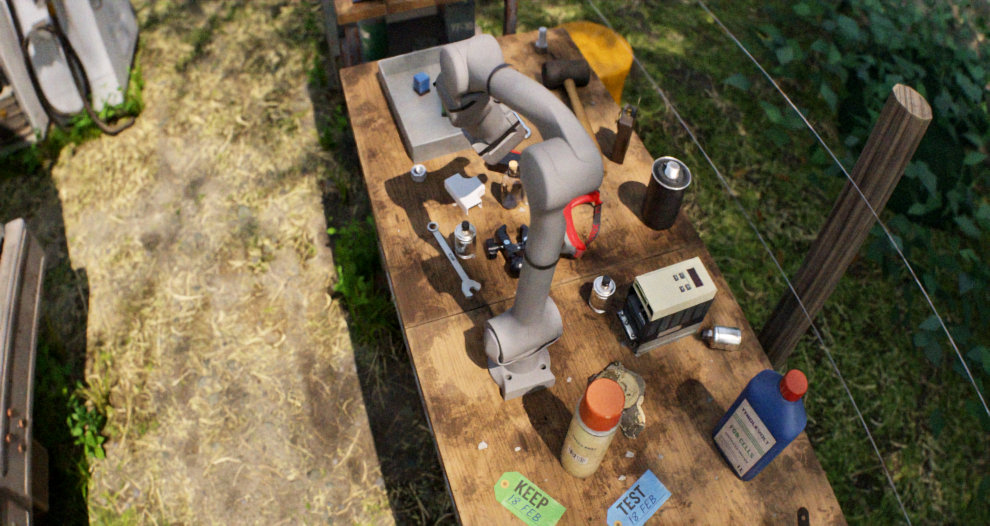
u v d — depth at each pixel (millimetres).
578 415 820
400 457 1818
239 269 2165
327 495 1738
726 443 930
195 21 3098
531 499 917
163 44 2981
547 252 750
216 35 3004
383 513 1719
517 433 977
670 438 978
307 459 1795
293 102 2678
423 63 1460
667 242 1201
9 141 2444
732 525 895
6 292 1336
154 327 2011
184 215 2299
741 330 1096
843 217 944
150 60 2900
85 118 2455
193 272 2149
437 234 1183
